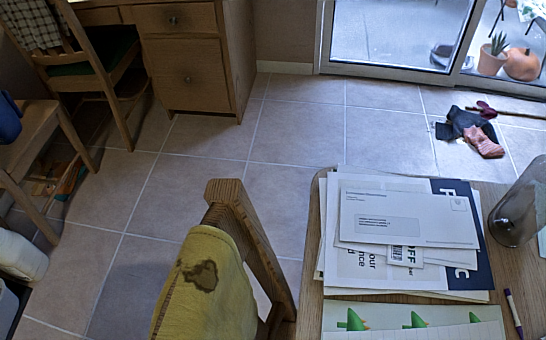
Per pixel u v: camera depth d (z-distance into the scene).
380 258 0.496
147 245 1.339
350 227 0.528
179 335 0.253
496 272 0.479
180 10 1.248
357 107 1.860
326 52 1.937
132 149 1.671
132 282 1.232
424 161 1.595
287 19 1.791
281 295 0.575
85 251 1.315
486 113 1.784
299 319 0.453
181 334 0.254
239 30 1.541
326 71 2.045
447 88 1.970
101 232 1.377
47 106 1.245
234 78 1.556
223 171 1.585
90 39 1.574
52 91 1.436
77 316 1.131
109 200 1.487
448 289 0.456
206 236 0.310
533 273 0.470
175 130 1.773
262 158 1.631
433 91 1.952
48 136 1.235
